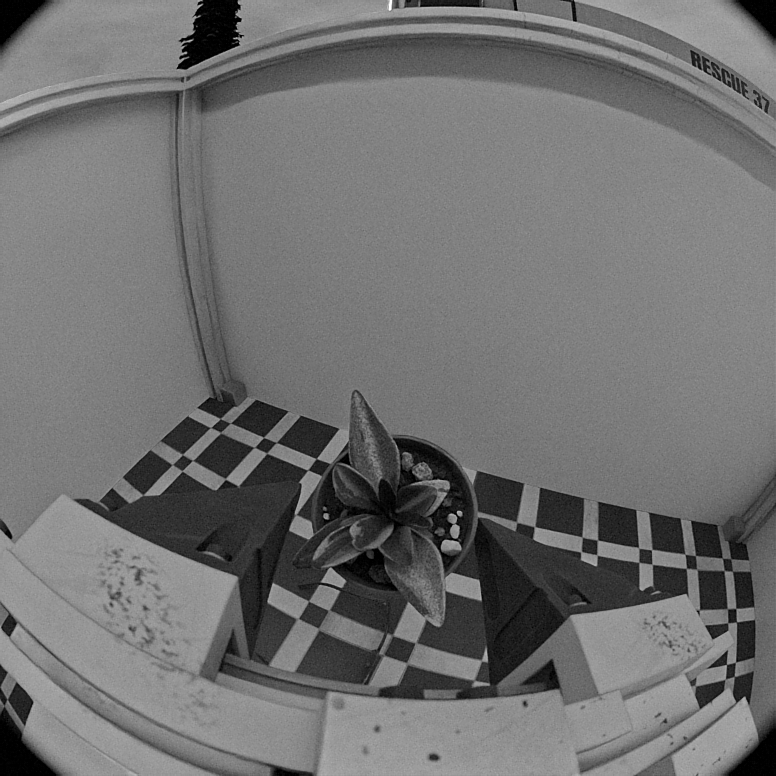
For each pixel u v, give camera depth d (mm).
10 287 225
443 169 343
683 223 260
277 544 83
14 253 216
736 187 197
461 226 374
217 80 330
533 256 360
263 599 72
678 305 310
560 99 248
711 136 182
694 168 218
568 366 412
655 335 341
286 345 572
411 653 323
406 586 94
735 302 266
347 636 338
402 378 520
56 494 342
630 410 404
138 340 477
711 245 253
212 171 439
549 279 367
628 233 299
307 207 427
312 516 113
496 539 97
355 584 101
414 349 486
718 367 315
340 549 95
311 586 390
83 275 342
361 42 263
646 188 262
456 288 417
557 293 371
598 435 443
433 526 113
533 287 379
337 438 612
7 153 133
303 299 510
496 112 284
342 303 489
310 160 387
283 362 596
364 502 107
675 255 284
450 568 101
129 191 364
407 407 546
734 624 244
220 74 303
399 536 103
